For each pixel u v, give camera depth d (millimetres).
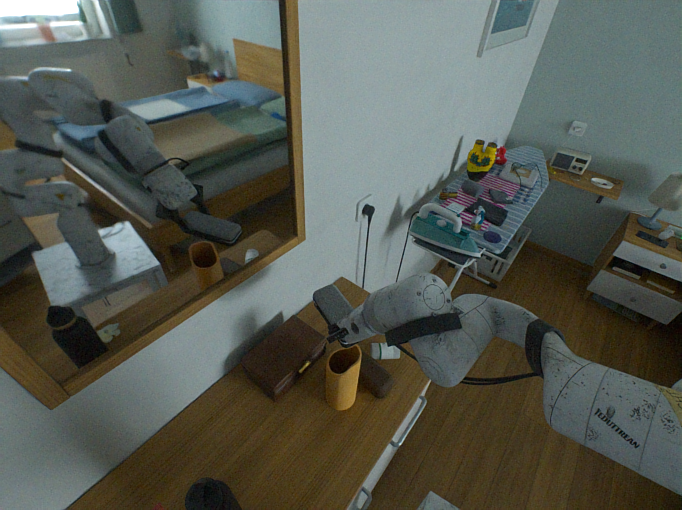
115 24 405
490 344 2012
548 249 2653
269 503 718
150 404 756
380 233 1367
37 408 552
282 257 906
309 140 786
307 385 921
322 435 827
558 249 2617
